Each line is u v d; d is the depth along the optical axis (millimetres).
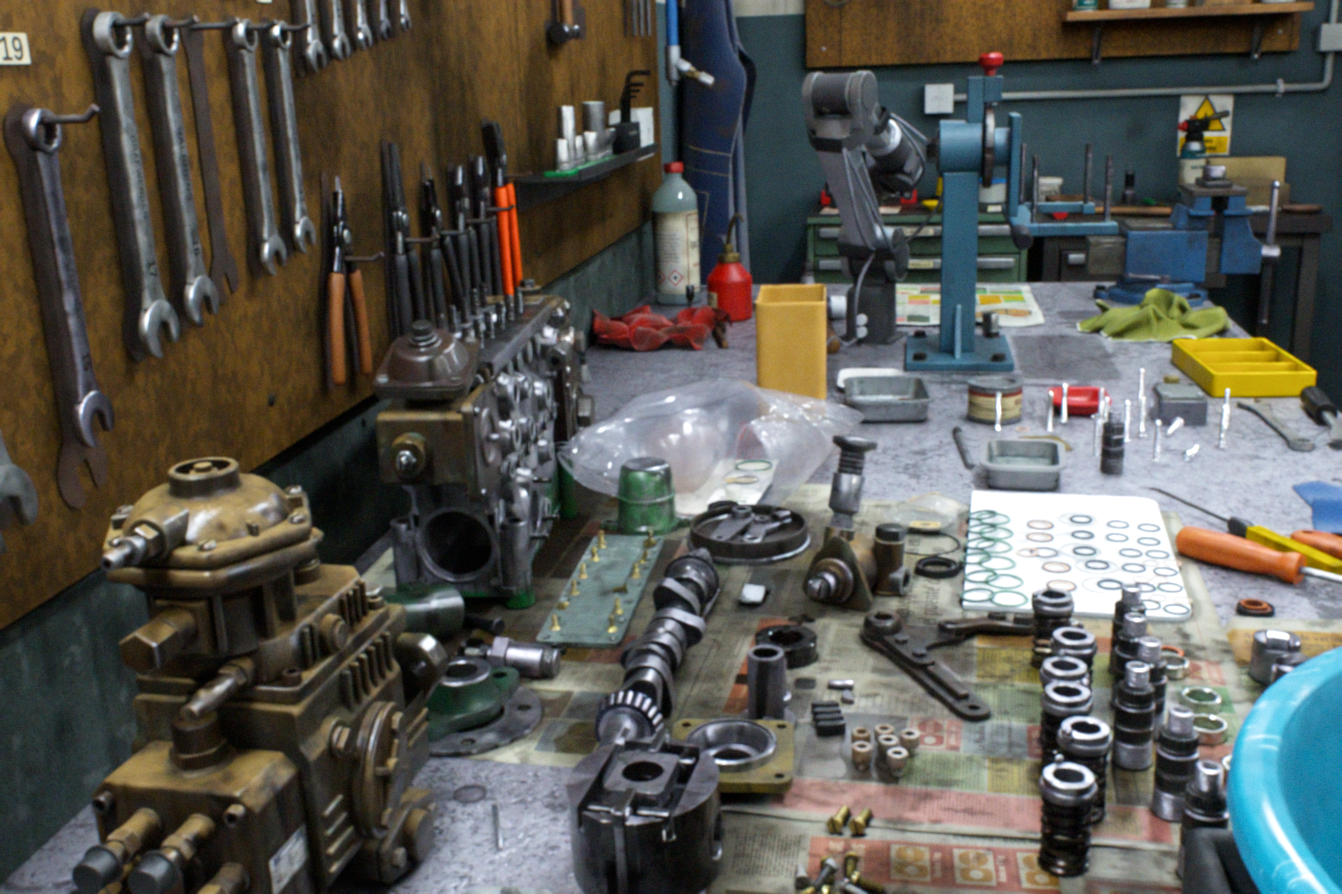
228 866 635
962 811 792
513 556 1099
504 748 885
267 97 1019
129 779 642
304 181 1083
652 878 707
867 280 2081
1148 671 818
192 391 919
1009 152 1856
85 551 802
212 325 944
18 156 735
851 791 818
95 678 843
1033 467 1346
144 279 836
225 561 616
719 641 1035
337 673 699
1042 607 953
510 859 764
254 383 1006
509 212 1589
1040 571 1139
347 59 1162
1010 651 999
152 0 864
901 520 1286
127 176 819
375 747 707
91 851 606
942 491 1371
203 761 646
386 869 730
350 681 701
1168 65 3740
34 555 756
